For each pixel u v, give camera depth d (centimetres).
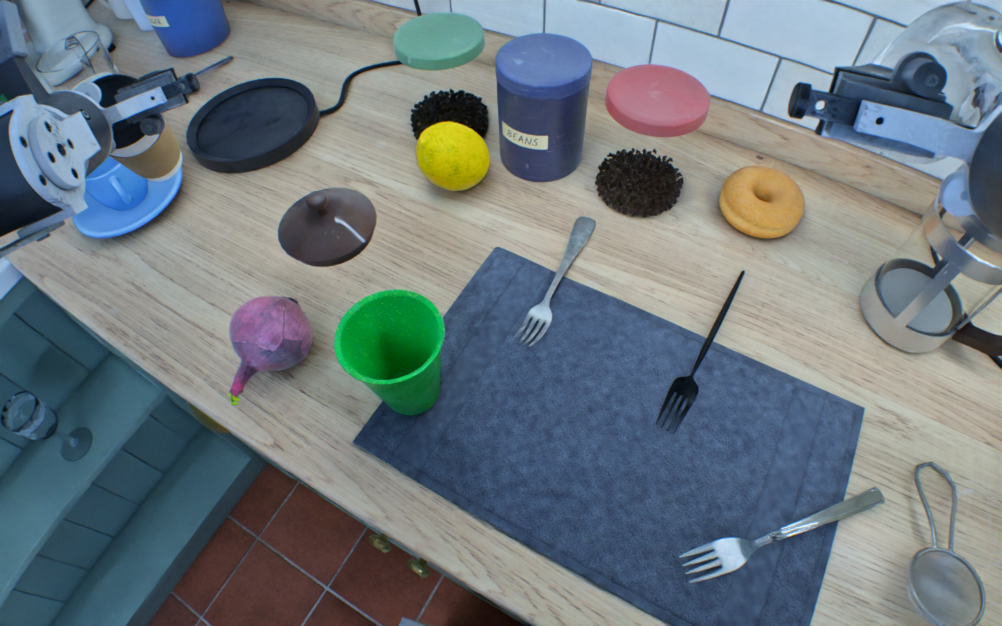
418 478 45.0
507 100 56.4
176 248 60.1
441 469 45.4
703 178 63.9
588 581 40.8
